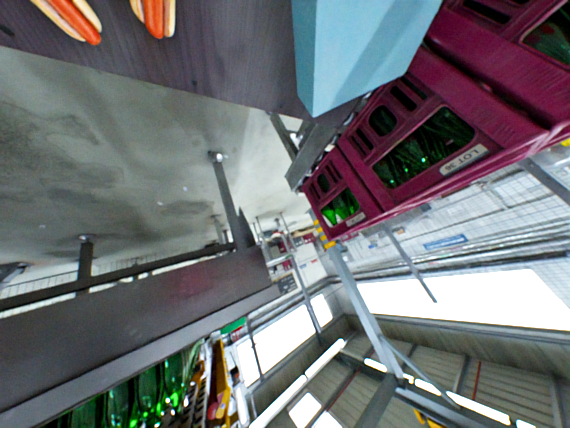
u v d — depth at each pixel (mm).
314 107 317
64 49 203
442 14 315
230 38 250
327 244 3158
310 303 2618
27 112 628
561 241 2885
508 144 275
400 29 248
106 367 391
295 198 2535
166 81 267
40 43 193
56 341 395
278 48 284
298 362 6434
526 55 248
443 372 4267
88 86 628
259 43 268
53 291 544
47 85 587
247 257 707
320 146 627
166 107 788
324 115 464
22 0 167
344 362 5908
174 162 1090
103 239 1574
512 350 3676
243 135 1105
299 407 5191
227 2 218
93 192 1061
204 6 214
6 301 496
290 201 2570
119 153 900
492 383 3599
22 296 513
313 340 7090
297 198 2568
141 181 1127
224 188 1046
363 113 492
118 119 759
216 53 259
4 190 847
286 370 6135
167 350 447
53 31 189
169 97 757
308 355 6713
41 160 789
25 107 615
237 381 931
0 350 359
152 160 1015
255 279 675
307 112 432
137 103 732
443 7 313
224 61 272
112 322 449
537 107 250
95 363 403
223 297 593
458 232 4120
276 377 5901
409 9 228
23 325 387
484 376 3772
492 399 3336
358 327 7677
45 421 327
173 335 467
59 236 1308
